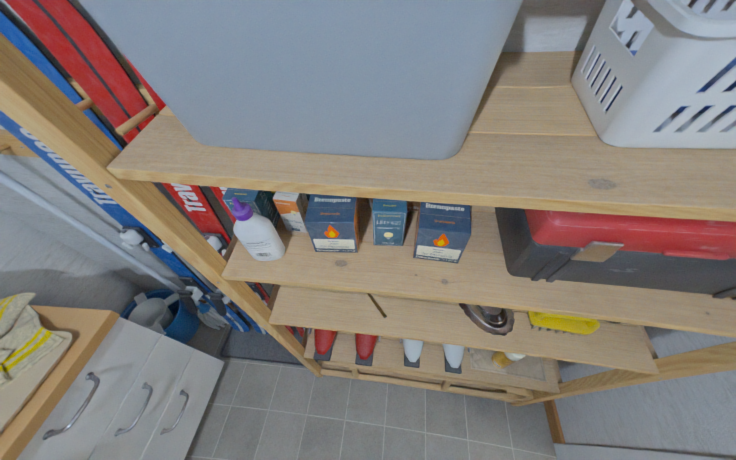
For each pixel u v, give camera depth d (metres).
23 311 0.902
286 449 1.412
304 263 0.580
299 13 0.223
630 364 0.729
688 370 0.663
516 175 0.318
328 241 0.558
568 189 0.304
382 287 0.545
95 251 1.344
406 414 1.475
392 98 0.273
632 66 0.302
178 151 0.356
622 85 0.314
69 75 0.629
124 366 0.982
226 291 0.634
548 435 1.423
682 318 0.504
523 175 0.318
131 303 1.583
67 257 1.326
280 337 0.933
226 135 0.339
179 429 1.272
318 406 1.505
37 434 0.786
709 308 0.513
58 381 0.792
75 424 0.866
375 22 0.222
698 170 0.313
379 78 0.258
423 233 0.505
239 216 0.466
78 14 0.508
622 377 0.823
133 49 0.267
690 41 0.251
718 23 0.234
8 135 0.767
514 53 0.478
